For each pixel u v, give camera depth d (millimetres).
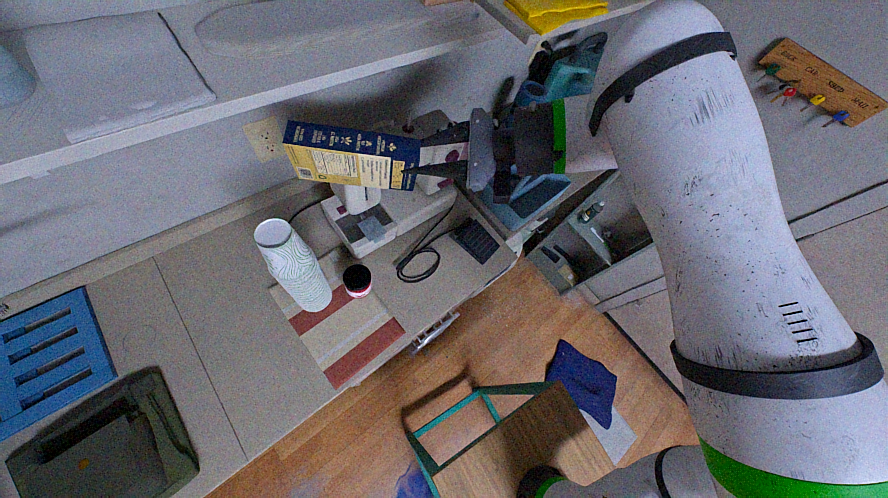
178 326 659
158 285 688
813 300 208
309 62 423
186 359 634
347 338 711
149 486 510
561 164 406
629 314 1741
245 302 707
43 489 474
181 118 346
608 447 1554
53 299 625
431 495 1332
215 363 641
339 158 474
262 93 383
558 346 1746
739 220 222
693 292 246
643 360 1818
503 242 919
